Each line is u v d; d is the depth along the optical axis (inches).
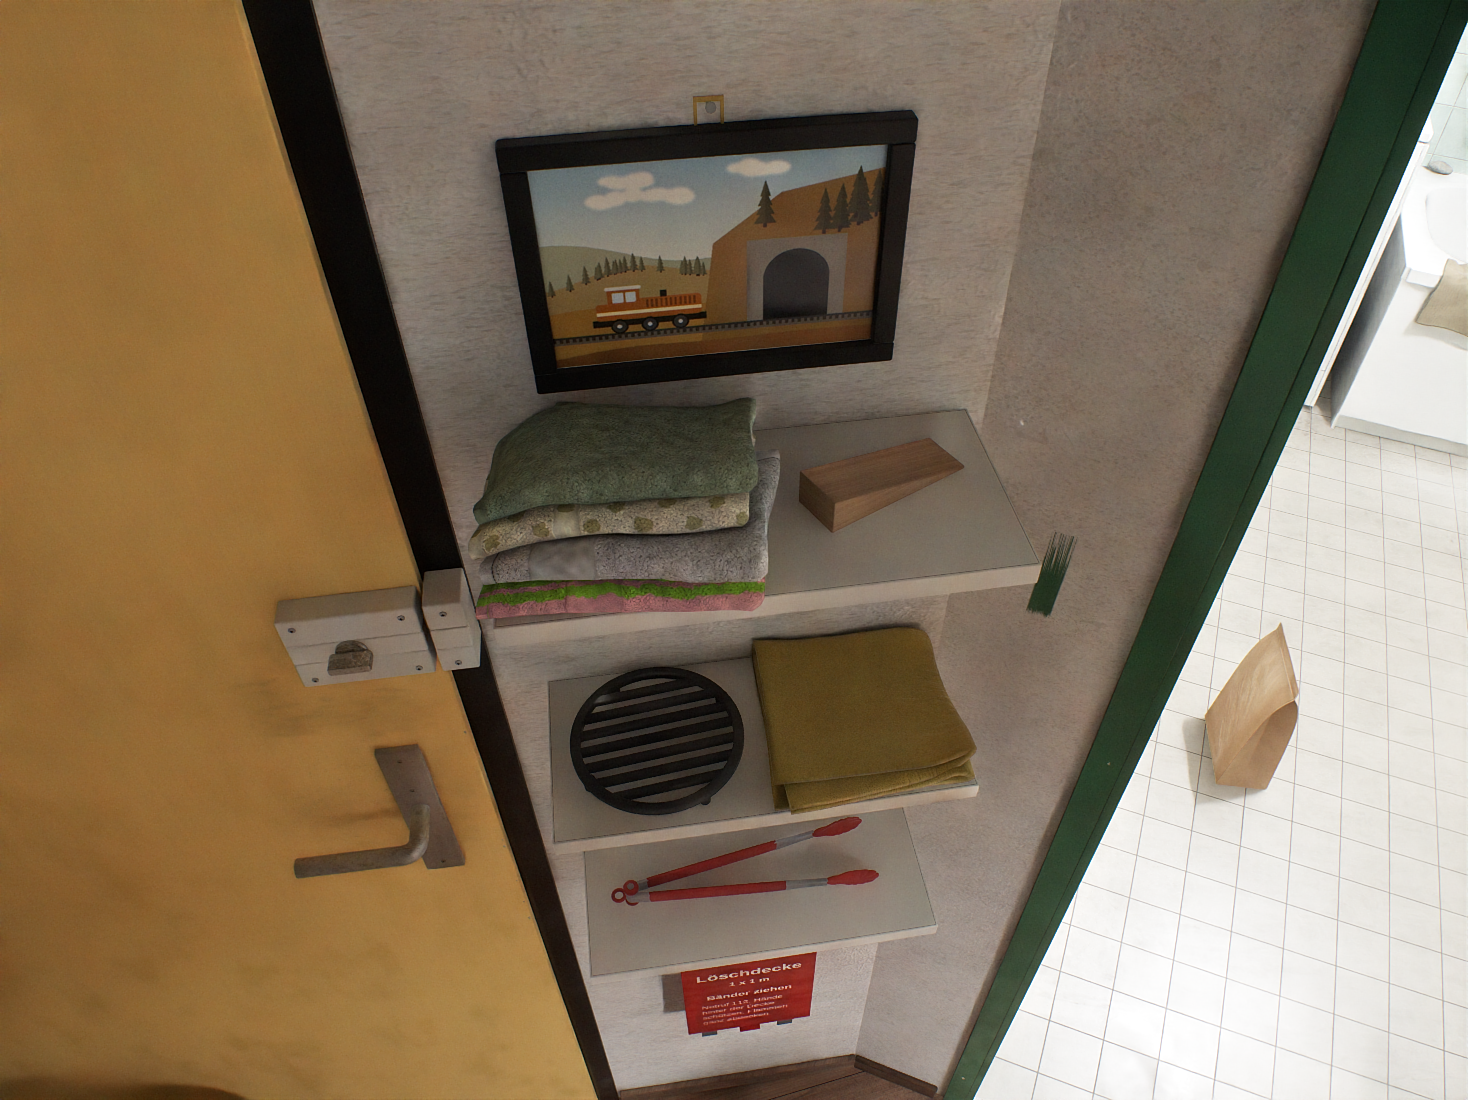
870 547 27.89
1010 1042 73.79
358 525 30.44
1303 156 23.87
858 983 63.04
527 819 44.03
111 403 26.28
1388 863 82.91
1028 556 27.61
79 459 27.31
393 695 36.06
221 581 31.16
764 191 25.72
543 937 51.92
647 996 59.73
